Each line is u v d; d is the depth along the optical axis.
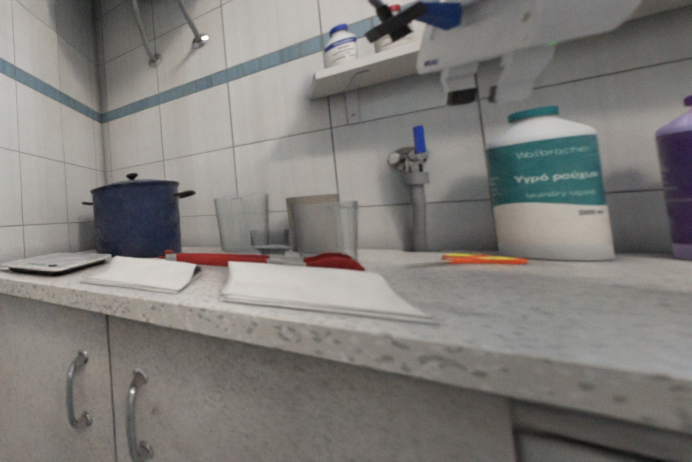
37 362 0.477
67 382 0.379
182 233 0.873
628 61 0.431
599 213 0.383
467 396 0.192
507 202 0.436
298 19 0.688
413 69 0.549
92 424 0.402
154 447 0.340
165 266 0.429
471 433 0.191
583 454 0.178
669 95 0.412
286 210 0.705
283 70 0.708
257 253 0.637
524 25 0.232
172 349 0.325
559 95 0.467
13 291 0.482
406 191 0.576
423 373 0.190
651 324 0.192
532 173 0.413
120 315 0.344
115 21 1.029
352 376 0.229
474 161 0.522
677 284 0.271
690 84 0.402
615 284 0.282
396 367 0.198
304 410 0.248
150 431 0.344
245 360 0.278
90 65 1.034
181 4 0.723
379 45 0.544
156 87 0.927
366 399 0.223
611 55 0.439
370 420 0.222
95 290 0.374
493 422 0.185
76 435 0.421
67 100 0.897
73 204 0.880
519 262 0.390
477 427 0.189
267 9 0.729
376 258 0.495
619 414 0.147
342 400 0.232
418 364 0.191
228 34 0.788
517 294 0.268
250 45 0.754
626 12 0.198
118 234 0.681
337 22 0.643
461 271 0.369
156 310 0.314
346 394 0.231
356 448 0.227
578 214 0.388
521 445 0.192
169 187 0.674
